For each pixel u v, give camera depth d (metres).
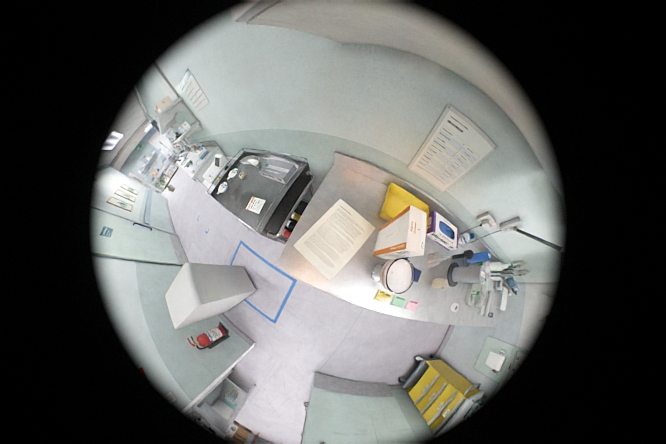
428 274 0.420
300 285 1.235
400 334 0.953
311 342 0.984
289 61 0.141
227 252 1.342
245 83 0.214
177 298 0.345
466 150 0.168
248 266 1.291
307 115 0.380
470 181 0.235
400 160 0.404
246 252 1.349
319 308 1.146
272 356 0.861
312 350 0.938
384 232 0.418
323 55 0.118
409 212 0.265
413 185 0.470
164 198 1.771
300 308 1.144
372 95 0.214
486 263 0.359
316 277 0.443
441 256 0.442
